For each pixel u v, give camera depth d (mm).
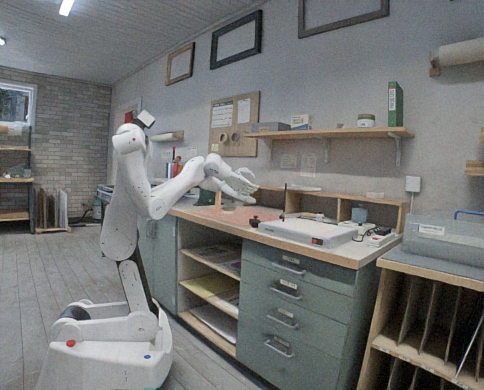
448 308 1067
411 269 856
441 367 826
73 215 4914
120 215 1112
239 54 2451
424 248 970
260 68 2295
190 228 1953
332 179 1839
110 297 2269
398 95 1349
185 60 3164
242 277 1399
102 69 4195
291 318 1172
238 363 1533
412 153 1447
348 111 1737
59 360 1013
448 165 1303
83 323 1113
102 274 2745
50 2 2240
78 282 2469
